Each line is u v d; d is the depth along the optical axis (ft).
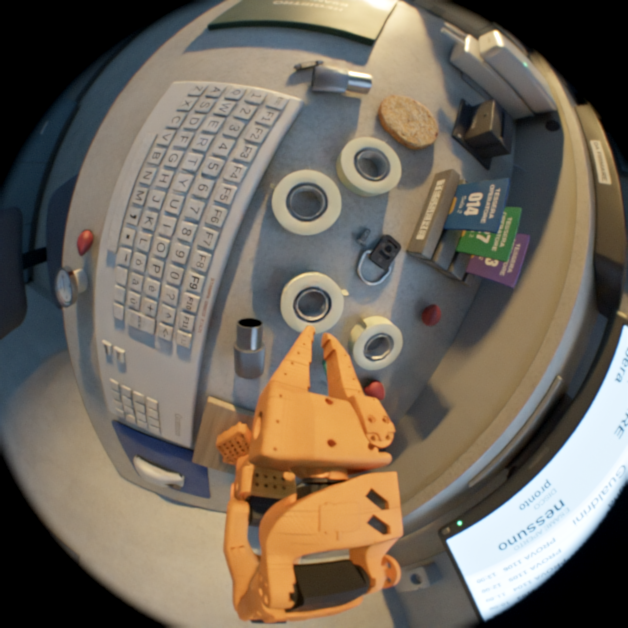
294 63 0.337
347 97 0.426
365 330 0.669
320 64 0.342
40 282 1.847
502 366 0.568
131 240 0.439
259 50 0.279
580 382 0.550
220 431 0.769
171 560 0.566
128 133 0.319
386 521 0.213
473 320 0.755
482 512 0.474
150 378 0.621
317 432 0.262
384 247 0.620
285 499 0.256
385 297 0.707
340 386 0.418
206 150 0.398
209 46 0.206
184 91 0.285
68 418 1.000
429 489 0.592
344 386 0.408
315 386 0.799
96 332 0.514
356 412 0.337
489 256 0.451
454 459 0.599
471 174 0.572
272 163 0.497
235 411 0.737
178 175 0.406
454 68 0.327
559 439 0.342
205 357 0.683
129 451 0.815
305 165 0.514
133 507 0.828
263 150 0.436
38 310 1.494
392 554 1.133
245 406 0.788
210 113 0.353
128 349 0.566
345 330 0.729
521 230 0.560
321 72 0.313
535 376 0.408
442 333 0.811
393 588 0.750
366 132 0.489
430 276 0.705
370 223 0.607
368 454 0.269
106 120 0.236
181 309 0.558
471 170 0.565
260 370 0.645
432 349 0.833
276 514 0.203
